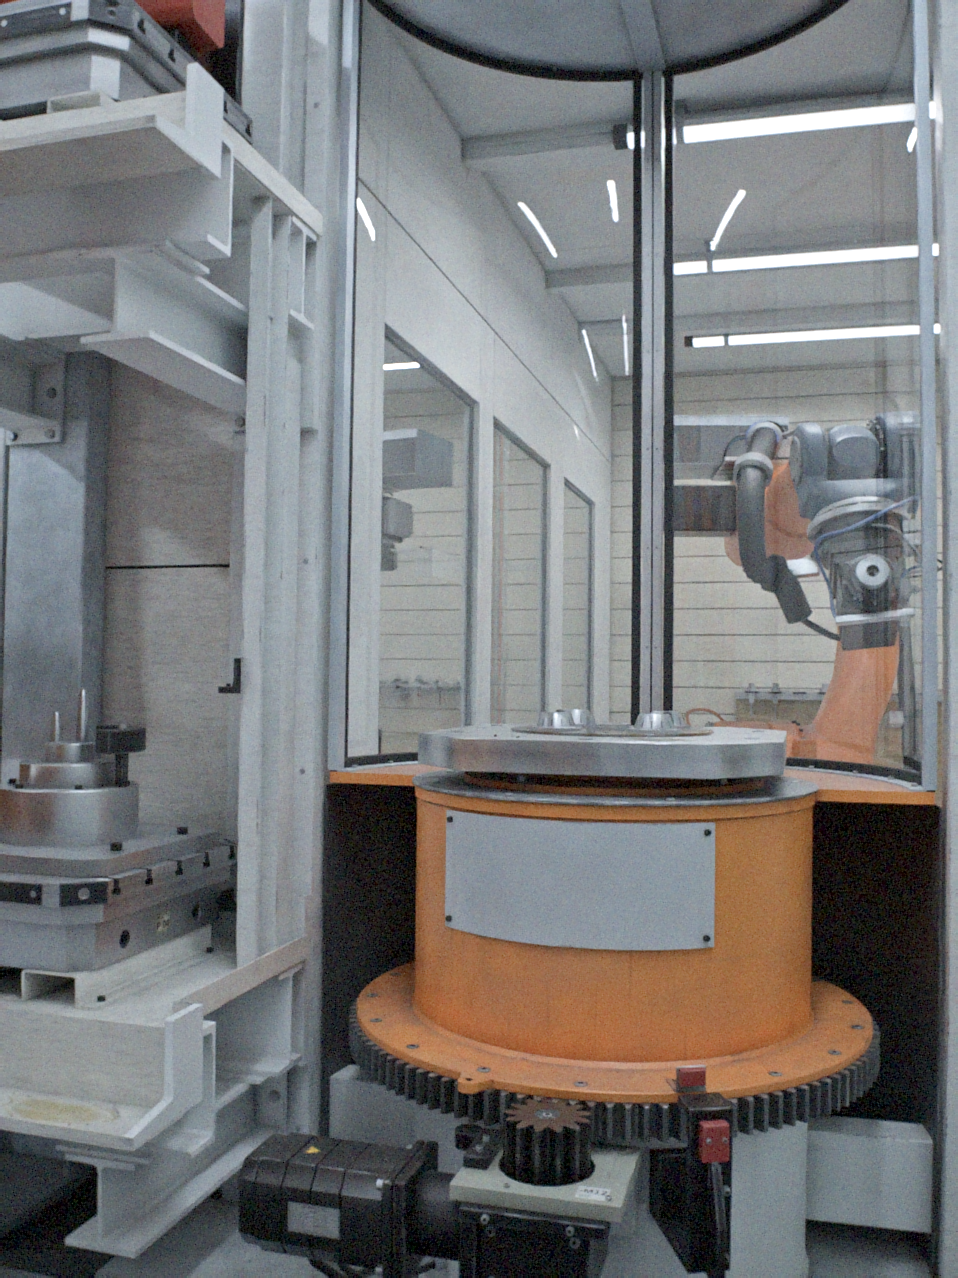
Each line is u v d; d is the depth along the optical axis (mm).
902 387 5895
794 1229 1768
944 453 1880
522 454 6445
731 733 1968
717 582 6134
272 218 1982
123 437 2300
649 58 2489
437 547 6563
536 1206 1390
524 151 3460
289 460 2059
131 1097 1566
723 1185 1441
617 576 6272
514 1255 1414
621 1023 1627
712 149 3562
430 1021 1816
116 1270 1824
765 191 3867
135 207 1749
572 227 4215
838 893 2233
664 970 1632
